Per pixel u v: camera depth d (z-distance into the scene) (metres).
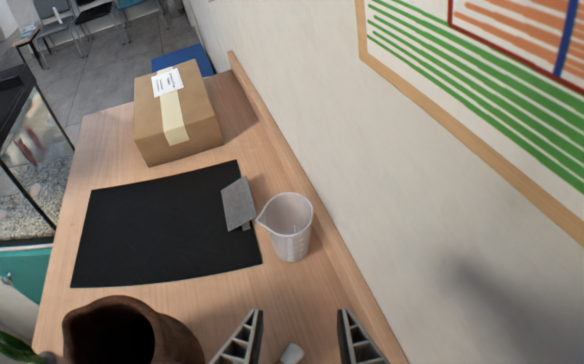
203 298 0.343
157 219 0.504
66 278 0.428
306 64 0.316
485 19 0.075
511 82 0.067
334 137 0.282
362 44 0.168
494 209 0.084
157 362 0.180
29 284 0.679
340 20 0.214
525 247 0.065
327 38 0.246
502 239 0.077
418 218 0.146
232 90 0.801
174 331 0.230
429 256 0.133
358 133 0.225
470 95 0.087
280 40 0.388
